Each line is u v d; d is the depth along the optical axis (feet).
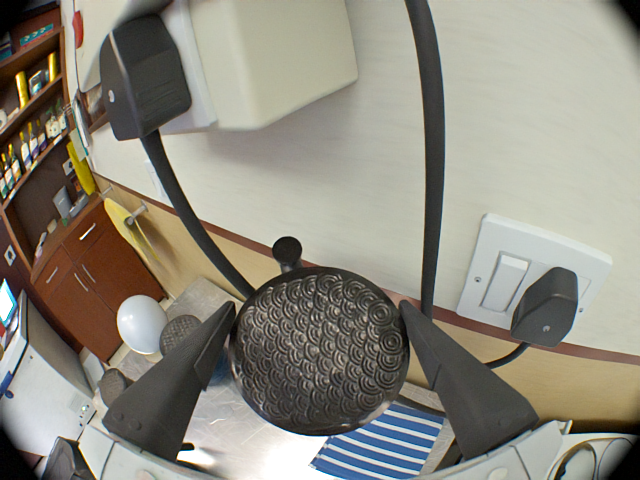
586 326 0.420
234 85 0.268
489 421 0.165
